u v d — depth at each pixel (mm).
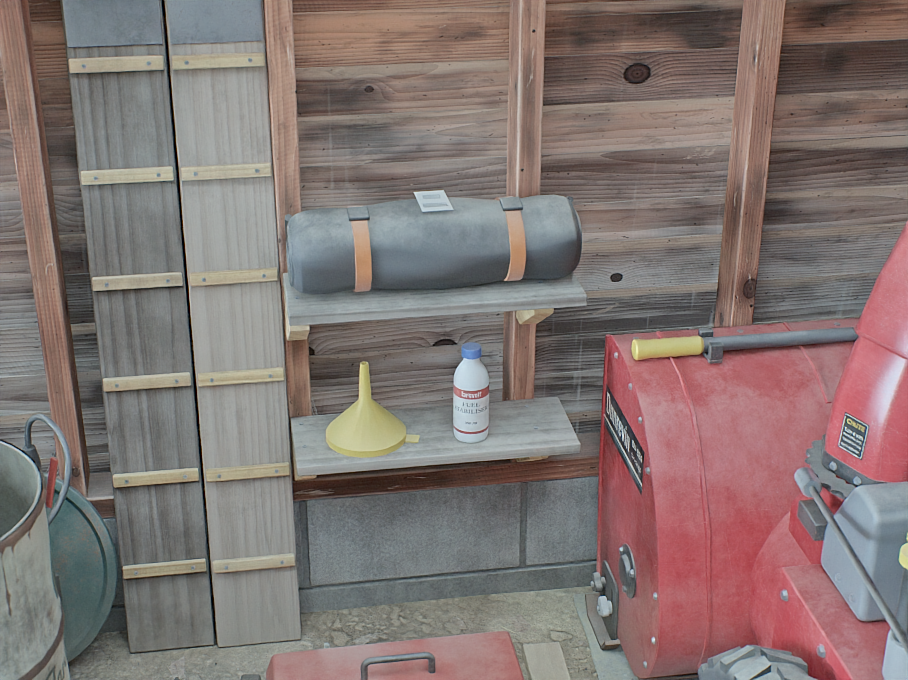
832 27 2550
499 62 2476
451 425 2574
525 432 2552
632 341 2548
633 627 2563
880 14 2552
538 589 2860
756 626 2384
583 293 2401
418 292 2404
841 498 2186
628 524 2547
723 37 2526
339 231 2312
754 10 2446
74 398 2531
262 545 2637
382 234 2315
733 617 2415
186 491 2587
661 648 2421
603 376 2628
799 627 2133
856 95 2610
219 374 2505
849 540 2069
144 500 2580
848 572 2080
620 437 2556
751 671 2018
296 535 2716
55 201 2459
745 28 2493
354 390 2706
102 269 2429
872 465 2152
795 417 2434
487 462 2724
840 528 2013
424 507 2735
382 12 2406
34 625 1902
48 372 2491
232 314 2486
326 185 2524
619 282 2702
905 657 1901
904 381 2105
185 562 2622
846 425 2183
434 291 2408
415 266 2323
